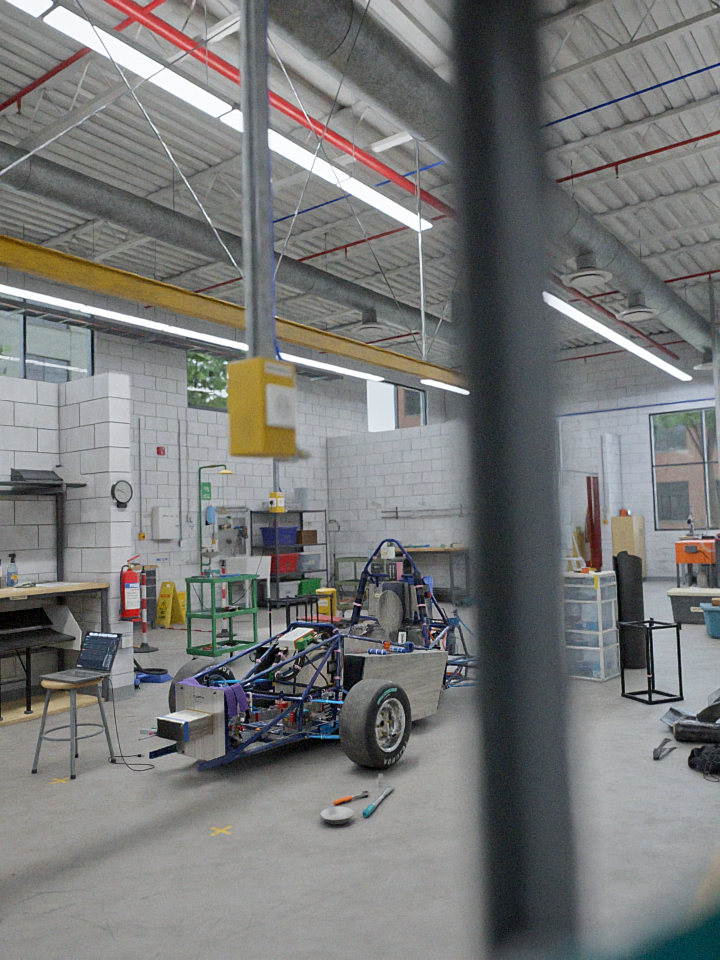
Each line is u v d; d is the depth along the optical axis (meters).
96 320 9.645
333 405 14.539
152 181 7.907
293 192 8.274
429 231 8.318
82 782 3.972
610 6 5.469
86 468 6.140
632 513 15.405
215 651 6.938
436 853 2.988
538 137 0.329
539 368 0.326
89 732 4.967
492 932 0.310
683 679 6.004
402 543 13.230
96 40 3.933
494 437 0.338
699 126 7.169
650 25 5.695
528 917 0.323
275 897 2.672
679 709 4.884
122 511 6.029
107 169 7.613
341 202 8.570
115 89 5.471
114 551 5.947
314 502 13.909
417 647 5.158
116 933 2.463
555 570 0.320
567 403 16.279
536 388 0.327
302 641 4.531
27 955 2.349
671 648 7.419
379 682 4.091
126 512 6.059
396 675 4.690
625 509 14.799
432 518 12.881
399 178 6.712
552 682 0.319
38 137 6.086
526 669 0.327
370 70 4.572
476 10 0.348
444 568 12.718
